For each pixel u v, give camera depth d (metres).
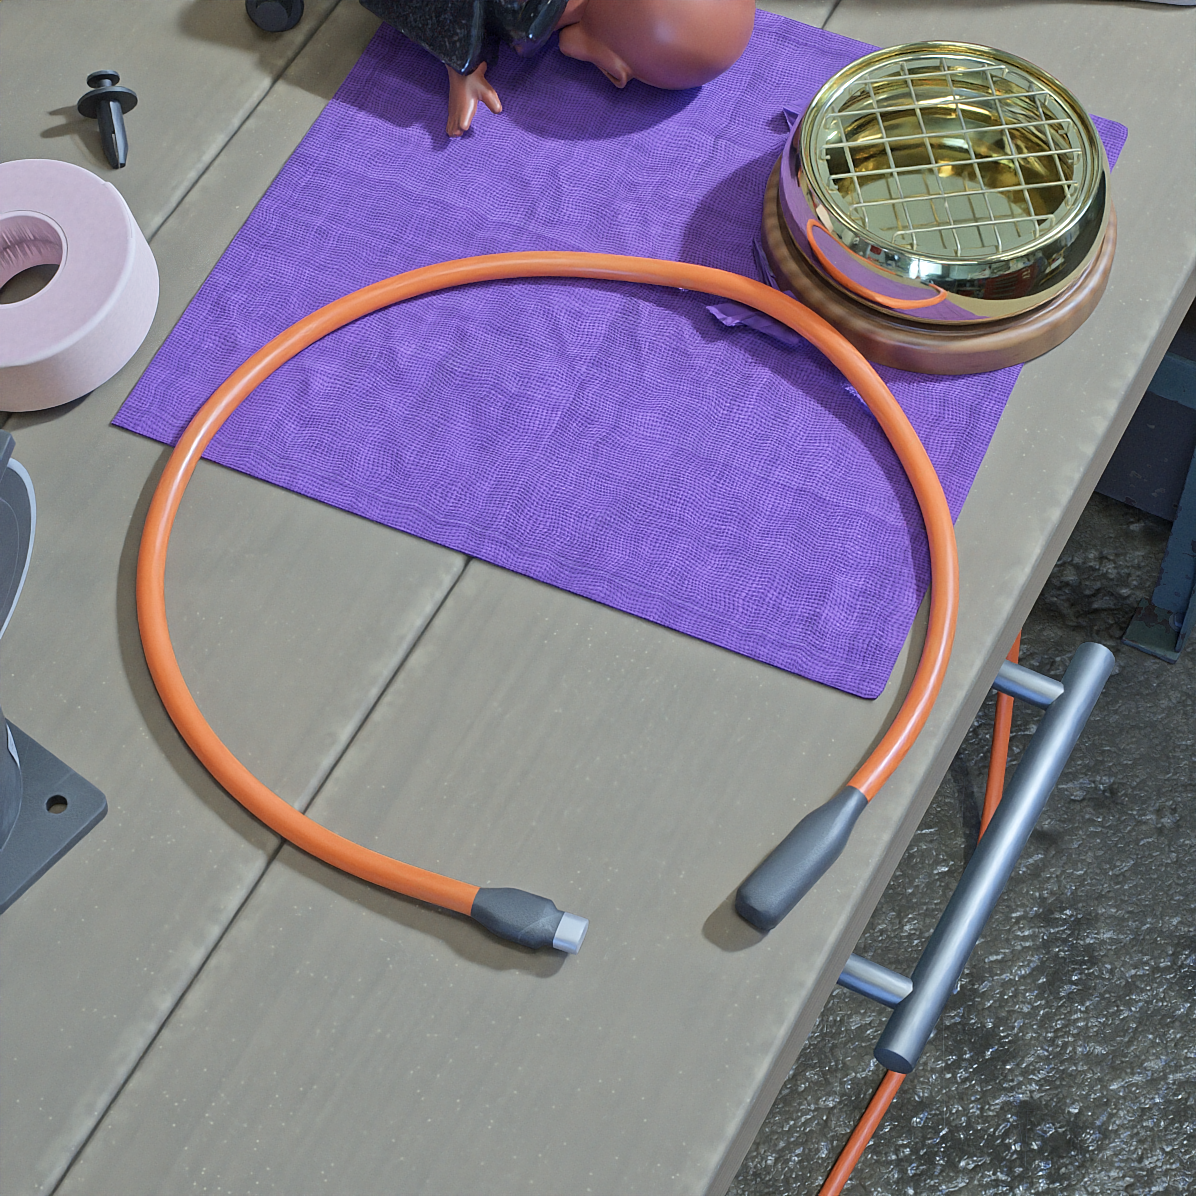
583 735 0.785
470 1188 0.713
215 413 0.832
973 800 1.802
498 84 0.914
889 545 0.819
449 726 0.786
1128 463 1.882
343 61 0.921
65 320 0.819
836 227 0.836
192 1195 0.711
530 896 0.746
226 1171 0.715
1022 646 1.865
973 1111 1.687
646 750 0.783
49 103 0.909
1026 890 1.768
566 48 0.901
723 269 0.874
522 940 0.742
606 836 0.768
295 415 0.841
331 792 0.774
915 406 0.846
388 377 0.849
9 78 0.915
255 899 0.756
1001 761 1.768
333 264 0.873
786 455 0.836
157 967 0.745
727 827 0.770
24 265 0.859
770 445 0.838
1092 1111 1.688
